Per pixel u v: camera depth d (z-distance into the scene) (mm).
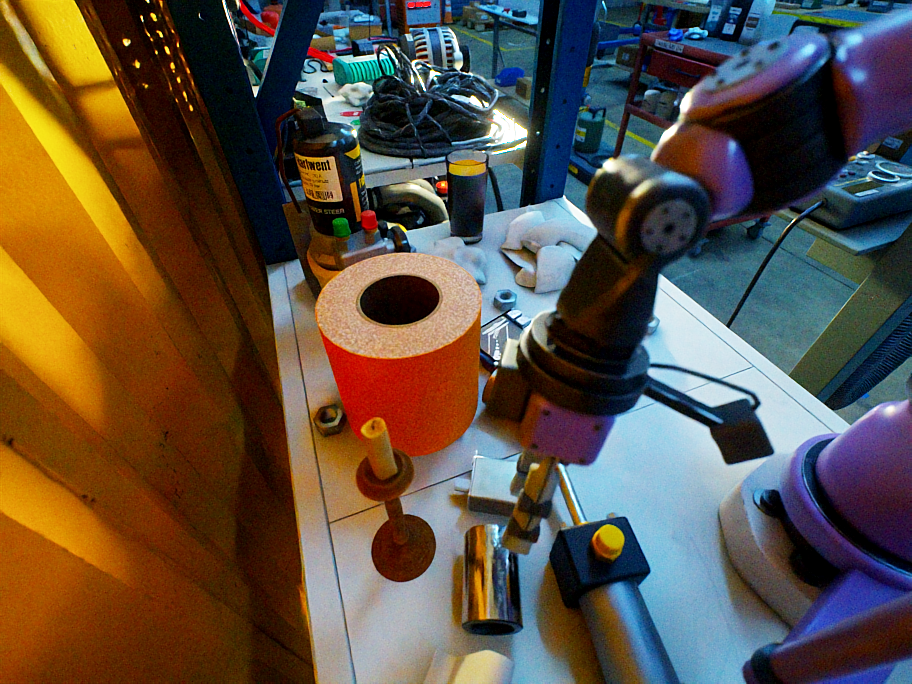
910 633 157
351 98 1083
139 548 311
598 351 201
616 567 320
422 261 449
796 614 331
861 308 794
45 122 343
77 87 479
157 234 605
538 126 846
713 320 606
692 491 424
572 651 332
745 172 160
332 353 379
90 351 382
